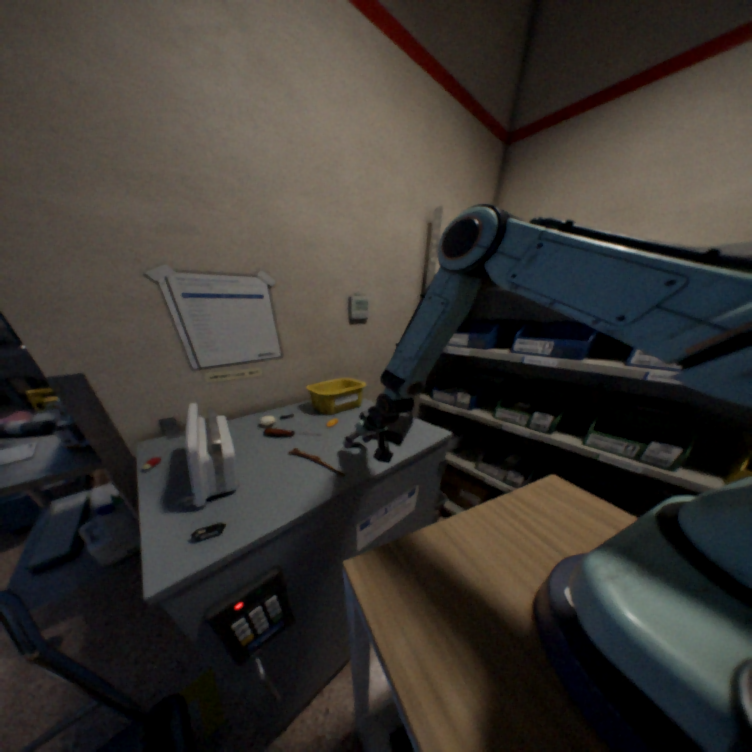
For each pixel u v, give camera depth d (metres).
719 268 0.127
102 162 0.437
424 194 0.893
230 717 0.740
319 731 0.716
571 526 0.342
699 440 0.851
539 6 0.881
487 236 0.208
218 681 0.812
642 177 0.838
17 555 1.227
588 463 1.224
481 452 1.313
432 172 0.879
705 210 0.773
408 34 0.666
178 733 0.615
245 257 0.623
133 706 0.558
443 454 0.668
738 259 0.125
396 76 0.687
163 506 0.406
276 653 0.507
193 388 0.659
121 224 0.477
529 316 1.206
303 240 0.694
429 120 0.798
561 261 0.176
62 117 0.397
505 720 0.181
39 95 0.379
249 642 0.409
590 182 0.926
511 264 0.204
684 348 0.136
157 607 1.013
